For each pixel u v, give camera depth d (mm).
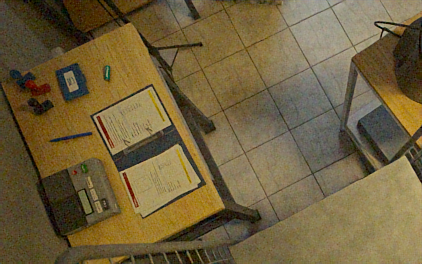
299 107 2168
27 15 1653
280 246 1167
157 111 1169
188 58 2208
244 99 2174
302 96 2178
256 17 2247
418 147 1255
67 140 1160
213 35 2229
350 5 2262
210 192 1139
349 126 1999
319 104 2172
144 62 1198
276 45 2222
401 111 1260
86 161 1104
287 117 2159
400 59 1250
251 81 2189
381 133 1890
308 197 2094
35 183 1138
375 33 2237
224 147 2132
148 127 1161
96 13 1967
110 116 1166
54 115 1171
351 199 1189
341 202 1187
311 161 2123
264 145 2135
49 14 1733
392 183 1197
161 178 1140
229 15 2248
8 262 899
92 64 1196
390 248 1168
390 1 2267
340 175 2113
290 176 2110
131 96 1179
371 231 1175
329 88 2186
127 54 1202
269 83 2188
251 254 1163
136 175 1141
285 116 2160
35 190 1122
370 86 1299
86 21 1960
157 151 1154
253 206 2085
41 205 1114
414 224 1179
